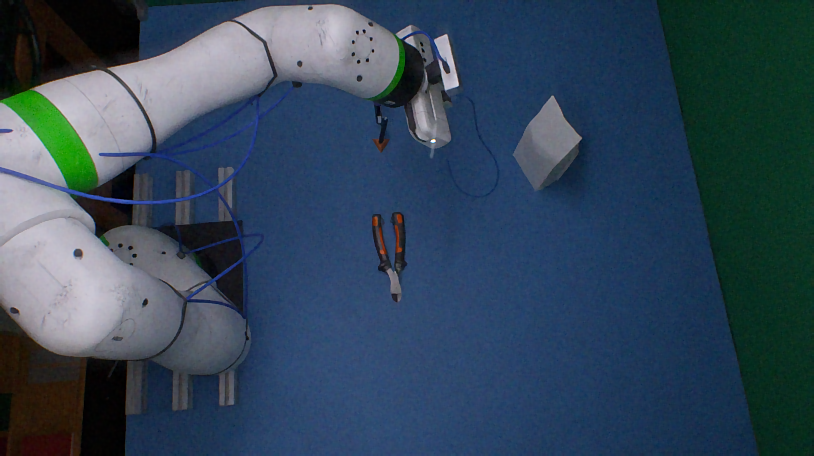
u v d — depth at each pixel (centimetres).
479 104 131.6
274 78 79.5
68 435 174.8
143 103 66.6
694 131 127.0
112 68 67.5
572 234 124.1
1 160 56.0
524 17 137.5
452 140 129.3
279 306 119.5
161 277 92.0
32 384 179.4
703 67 121.5
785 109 98.0
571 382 116.3
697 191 126.9
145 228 97.2
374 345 117.7
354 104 131.3
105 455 193.1
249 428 113.4
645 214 125.4
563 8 138.2
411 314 119.4
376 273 121.5
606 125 130.6
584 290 121.0
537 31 136.6
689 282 121.7
